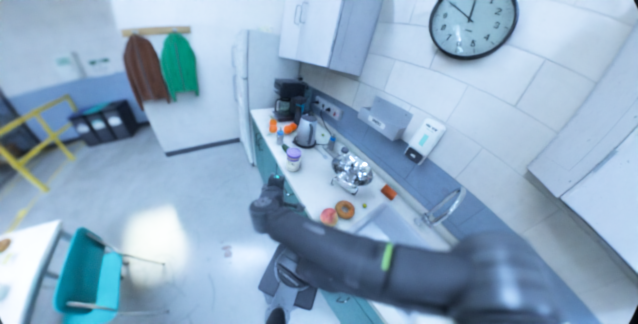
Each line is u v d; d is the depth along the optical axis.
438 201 0.618
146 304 0.497
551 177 0.157
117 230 0.746
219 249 1.034
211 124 1.845
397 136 0.694
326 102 1.171
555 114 0.177
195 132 1.755
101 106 1.216
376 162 0.937
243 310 0.729
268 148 1.043
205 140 1.925
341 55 0.686
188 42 1.038
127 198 1.007
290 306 0.353
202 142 1.911
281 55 1.104
